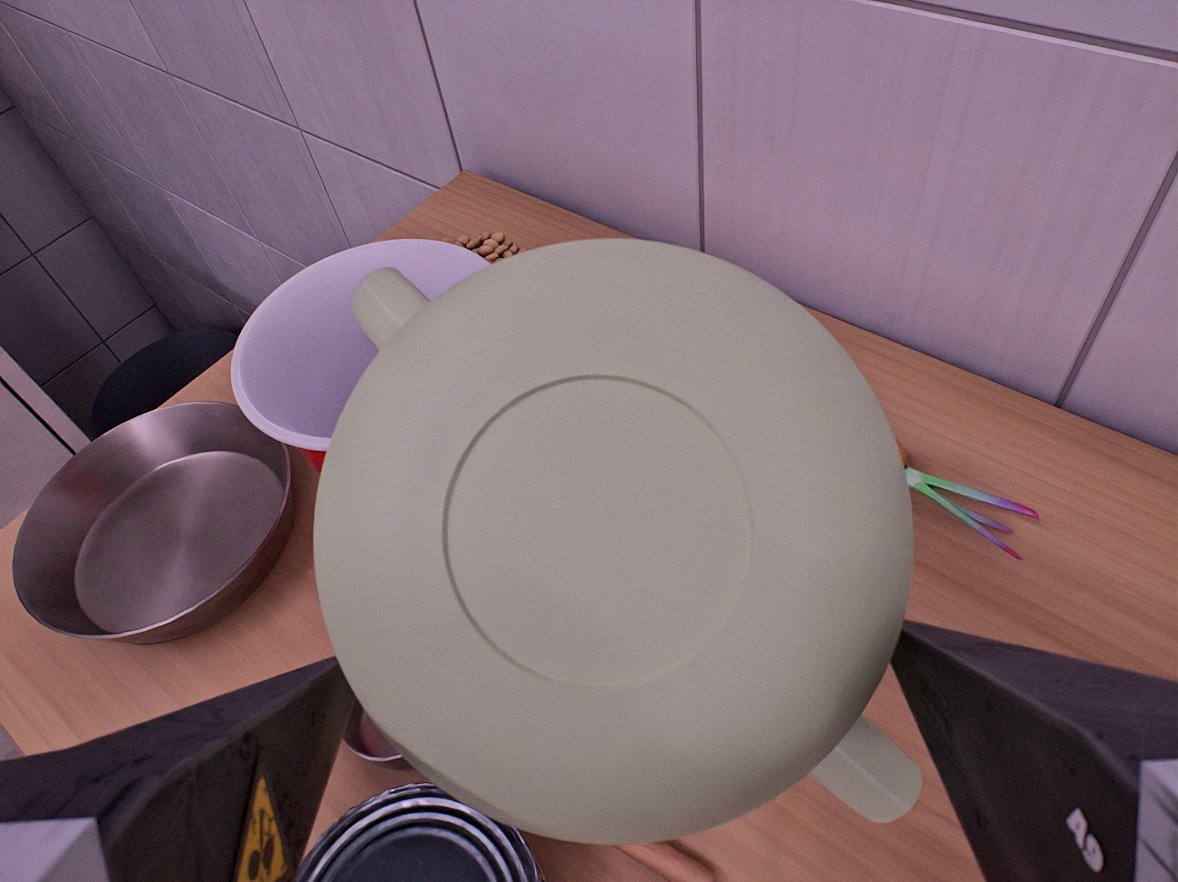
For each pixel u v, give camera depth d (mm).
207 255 1113
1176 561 332
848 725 104
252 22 632
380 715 104
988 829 93
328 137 677
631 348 101
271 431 254
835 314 449
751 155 412
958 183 352
